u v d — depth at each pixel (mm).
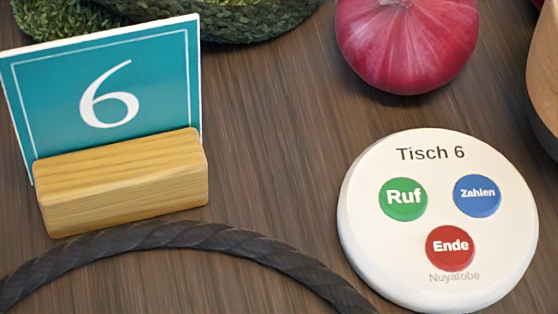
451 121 451
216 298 395
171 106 391
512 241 397
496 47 478
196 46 366
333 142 441
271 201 422
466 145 423
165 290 395
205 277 400
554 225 422
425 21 414
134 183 387
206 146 436
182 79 379
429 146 421
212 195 422
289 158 435
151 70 369
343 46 438
